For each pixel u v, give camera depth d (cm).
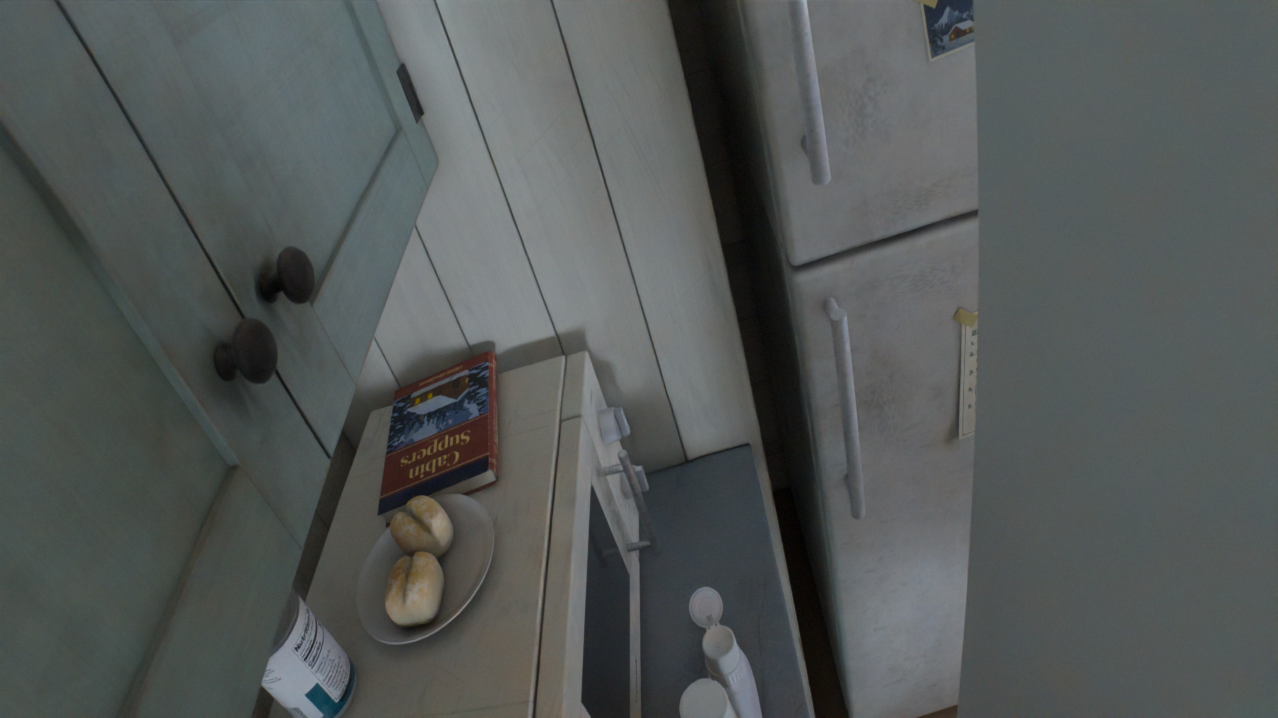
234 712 33.1
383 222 64.9
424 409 91.4
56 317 28.6
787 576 130.6
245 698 34.2
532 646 64.0
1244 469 17.8
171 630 30.5
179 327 35.5
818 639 182.8
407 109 76.6
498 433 87.0
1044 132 25.1
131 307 32.4
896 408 103.7
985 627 47.0
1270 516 17.2
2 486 24.8
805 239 87.7
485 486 80.7
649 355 101.6
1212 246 17.3
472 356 99.9
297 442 44.4
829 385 100.4
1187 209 18.0
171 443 34.1
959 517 118.2
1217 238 17.0
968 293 93.5
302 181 52.9
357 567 77.9
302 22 57.2
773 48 74.9
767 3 72.2
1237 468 18.1
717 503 104.9
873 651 138.4
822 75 76.7
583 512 77.1
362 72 68.1
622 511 95.5
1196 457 19.9
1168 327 20.0
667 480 111.1
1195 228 17.8
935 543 121.4
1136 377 22.4
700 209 90.1
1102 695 29.7
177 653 30.5
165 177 36.4
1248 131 15.2
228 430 37.9
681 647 90.1
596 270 93.8
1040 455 32.2
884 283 91.8
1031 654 38.4
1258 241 15.7
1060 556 31.9
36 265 28.0
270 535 39.5
